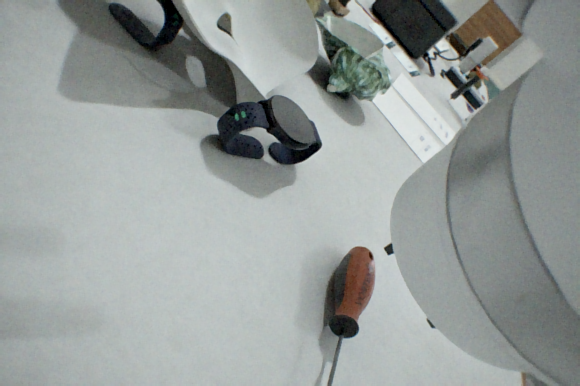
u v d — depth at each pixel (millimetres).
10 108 185
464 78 1291
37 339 141
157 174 222
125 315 166
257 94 302
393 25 1027
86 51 240
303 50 375
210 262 212
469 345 119
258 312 214
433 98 923
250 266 229
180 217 216
